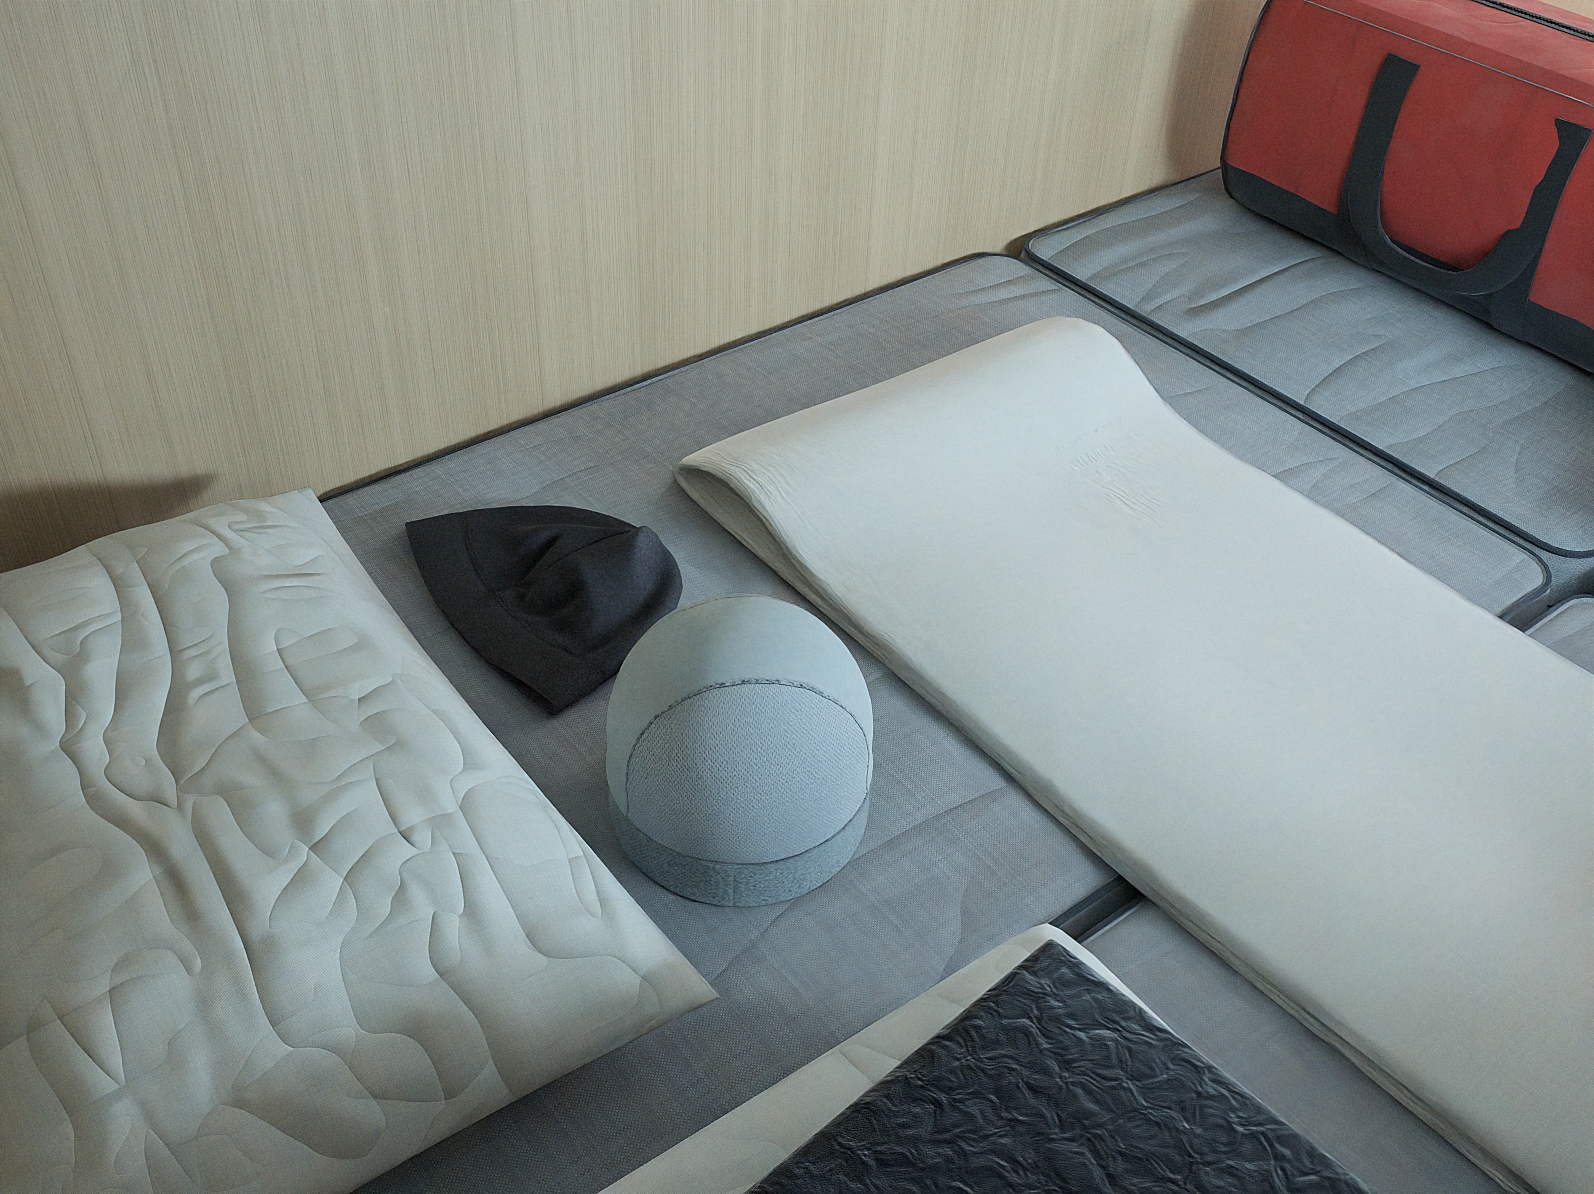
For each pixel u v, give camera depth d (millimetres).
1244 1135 704
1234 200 1876
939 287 1690
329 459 1373
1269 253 1765
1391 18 1600
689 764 968
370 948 836
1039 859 1079
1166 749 1120
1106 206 1880
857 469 1327
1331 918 1004
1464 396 1550
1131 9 1718
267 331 1268
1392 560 1338
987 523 1317
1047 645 1193
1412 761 1149
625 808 1029
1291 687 1205
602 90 1347
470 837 892
